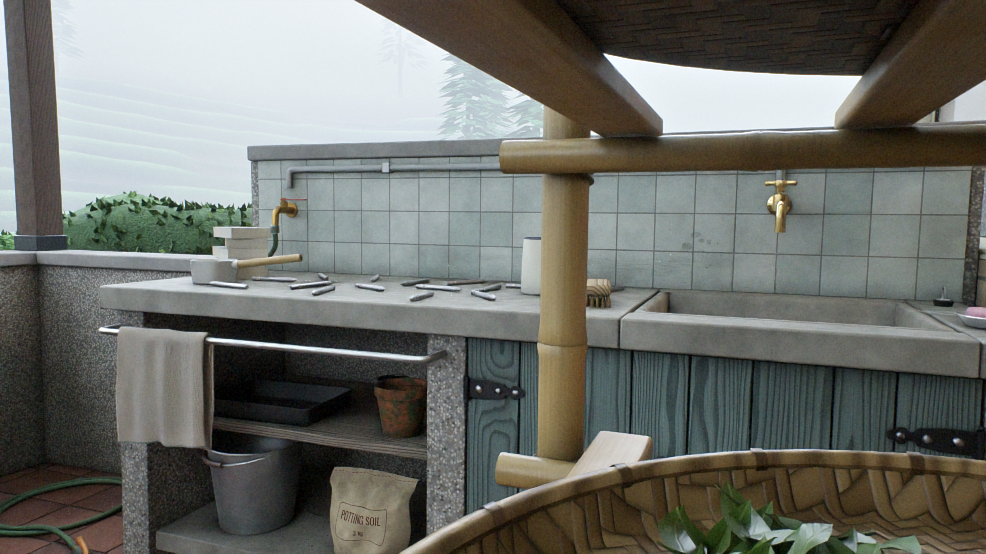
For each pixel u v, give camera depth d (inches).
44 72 106.20
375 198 83.54
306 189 86.98
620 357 52.50
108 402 102.58
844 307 63.64
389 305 57.37
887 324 62.52
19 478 101.67
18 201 106.79
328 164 85.54
